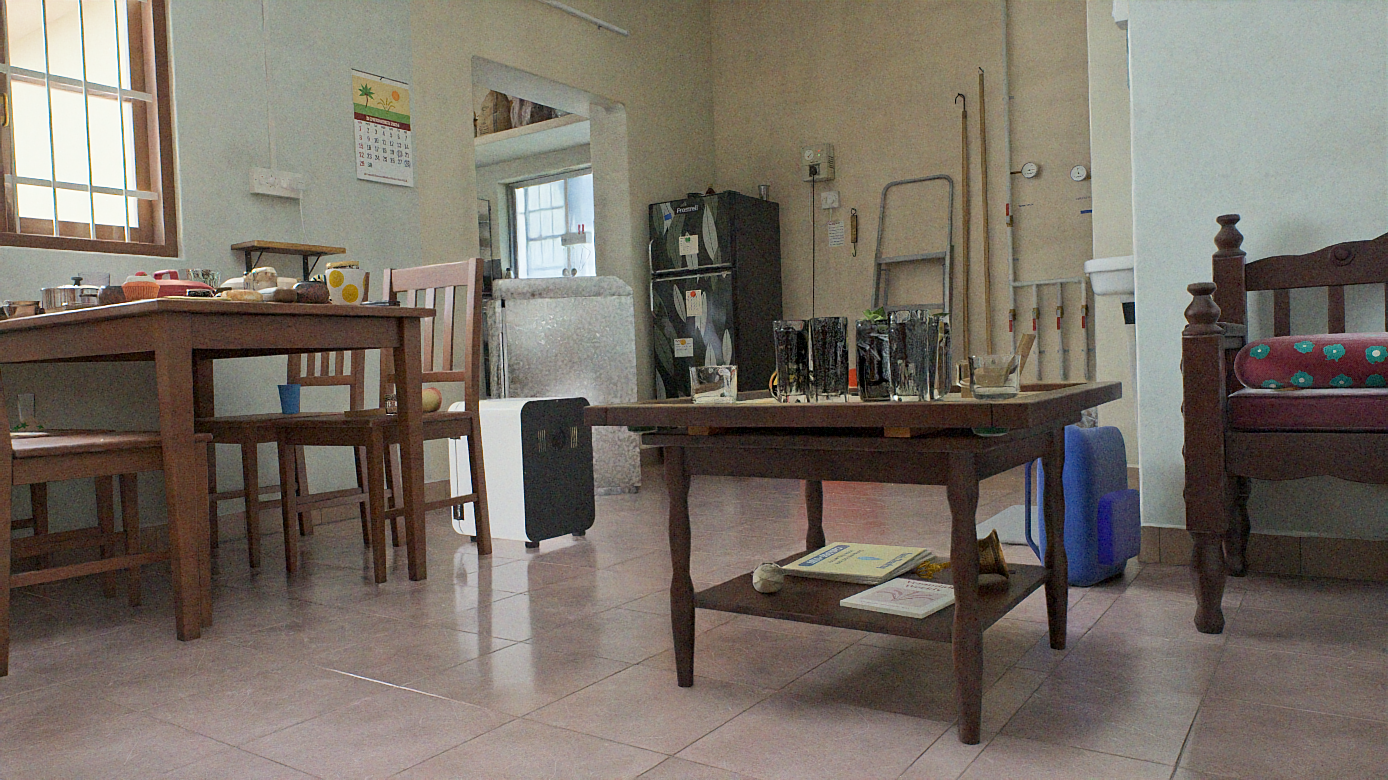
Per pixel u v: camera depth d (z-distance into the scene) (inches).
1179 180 94.58
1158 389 96.53
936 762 51.79
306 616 88.90
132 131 127.02
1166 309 95.77
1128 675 64.36
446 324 117.24
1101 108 146.31
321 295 92.49
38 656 79.03
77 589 104.65
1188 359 72.40
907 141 208.71
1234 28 91.30
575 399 124.65
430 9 163.90
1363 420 67.18
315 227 144.93
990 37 197.44
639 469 164.80
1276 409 70.15
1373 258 83.47
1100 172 146.82
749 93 230.97
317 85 145.60
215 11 132.60
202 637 83.21
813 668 68.43
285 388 123.91
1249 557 92.33
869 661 69.42
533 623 83.36
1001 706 59.60
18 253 112.45
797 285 225.84
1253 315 91.48
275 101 139.83
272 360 138.81
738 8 231.66
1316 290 88.50
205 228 130.94
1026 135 194.20
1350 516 87.79
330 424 103.59
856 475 57.44
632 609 86.86
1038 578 67.36
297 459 133.73
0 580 73.79
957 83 201.82
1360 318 86.68
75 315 87.15
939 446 52.89
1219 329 71.69
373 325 98.46
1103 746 53.03
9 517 74.31
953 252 203.97
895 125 210.13
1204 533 72.40
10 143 113.86
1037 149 193.10
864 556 73.70
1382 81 84.98
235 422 112.48
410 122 160.01
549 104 220.38
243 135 135.67
